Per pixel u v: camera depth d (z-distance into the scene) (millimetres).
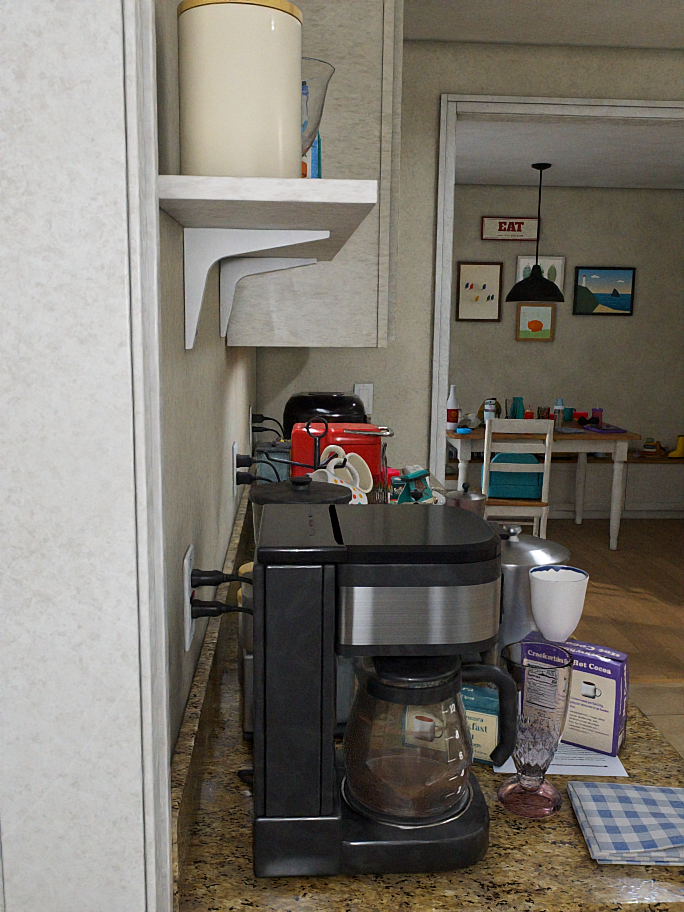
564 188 6435
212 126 772
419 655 842
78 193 656
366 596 828
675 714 3290
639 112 3142
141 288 677
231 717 1234
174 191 746
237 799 1027
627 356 6673
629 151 5042
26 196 654
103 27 638
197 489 1175
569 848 941
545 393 6680
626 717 1166
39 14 634
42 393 678
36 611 707
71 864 745
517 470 4835
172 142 915
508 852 933
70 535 698
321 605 828
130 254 671
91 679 719
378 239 1645
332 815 867
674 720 3239
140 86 668
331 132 1608
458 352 6586
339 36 1582
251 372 2799
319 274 1649
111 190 657
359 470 1686
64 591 705
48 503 693
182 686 1017
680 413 6774
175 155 939
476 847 892
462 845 882
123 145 653
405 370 3252
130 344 679
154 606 746
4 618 706
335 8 1573
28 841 739
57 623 709
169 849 795
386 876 890
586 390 6697
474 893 866
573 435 5366
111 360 677
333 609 829
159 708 769
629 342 6656
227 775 1080
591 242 6513
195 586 1042
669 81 3140
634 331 6644
